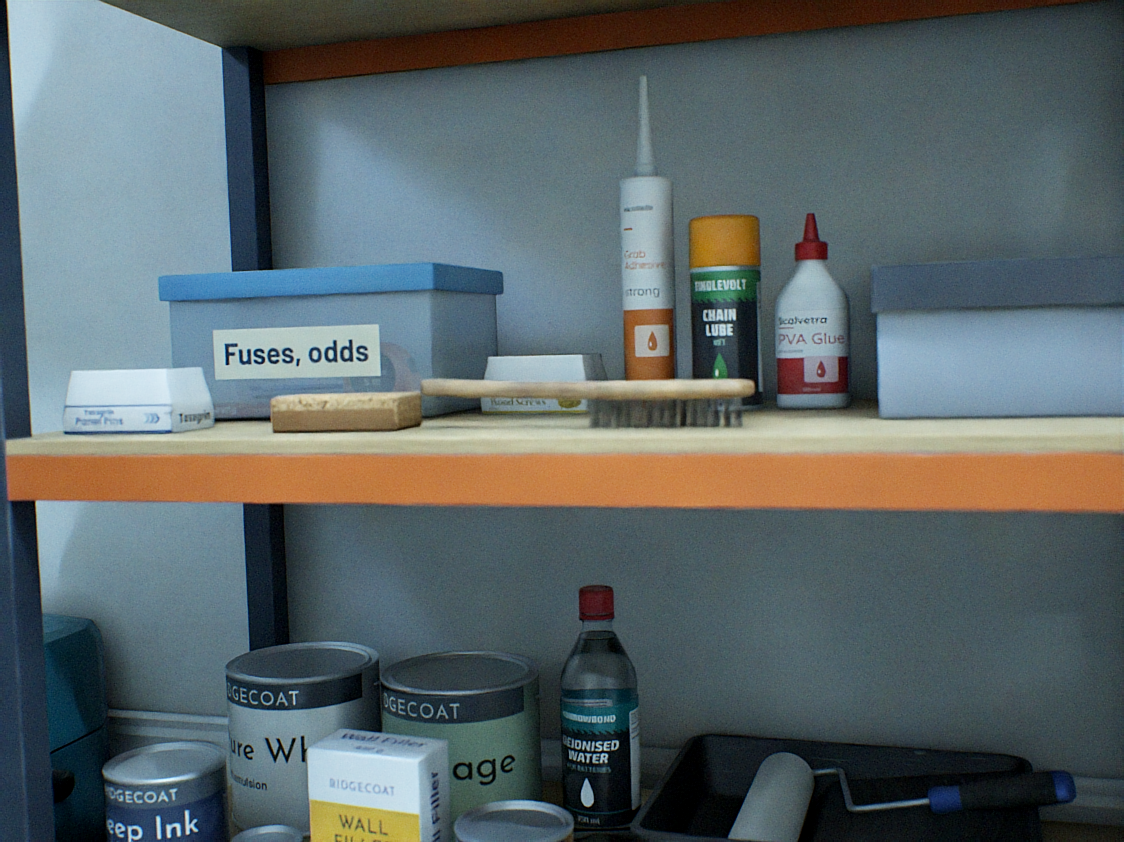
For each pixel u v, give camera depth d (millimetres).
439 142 1410
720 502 867
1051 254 1230
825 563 1315
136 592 1570
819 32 1280
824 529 1313
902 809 1183
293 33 1364
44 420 1593
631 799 1214
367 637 1479
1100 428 829
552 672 1414
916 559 1288
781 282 1309
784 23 1266
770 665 1340
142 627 1571
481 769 1199
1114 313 917
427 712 1196
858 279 1286
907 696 1300
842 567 1310
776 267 1309
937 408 955
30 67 1563
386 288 1155
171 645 1560
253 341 1201
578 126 1361
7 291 1047
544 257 1383
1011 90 1230
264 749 1261
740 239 1120
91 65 1537
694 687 1366
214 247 1504
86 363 1569
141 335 1542
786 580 1329
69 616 1533
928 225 1262
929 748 1297
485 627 1434
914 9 1229
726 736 1332
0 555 1051
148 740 1561
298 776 1258
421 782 1035
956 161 1250
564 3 1276
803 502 851
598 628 1394
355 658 1345
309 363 1186
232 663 1339
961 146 1248
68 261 1566
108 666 1590
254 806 1271
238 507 1519
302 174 1463
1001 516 1260
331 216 1456
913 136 1260
